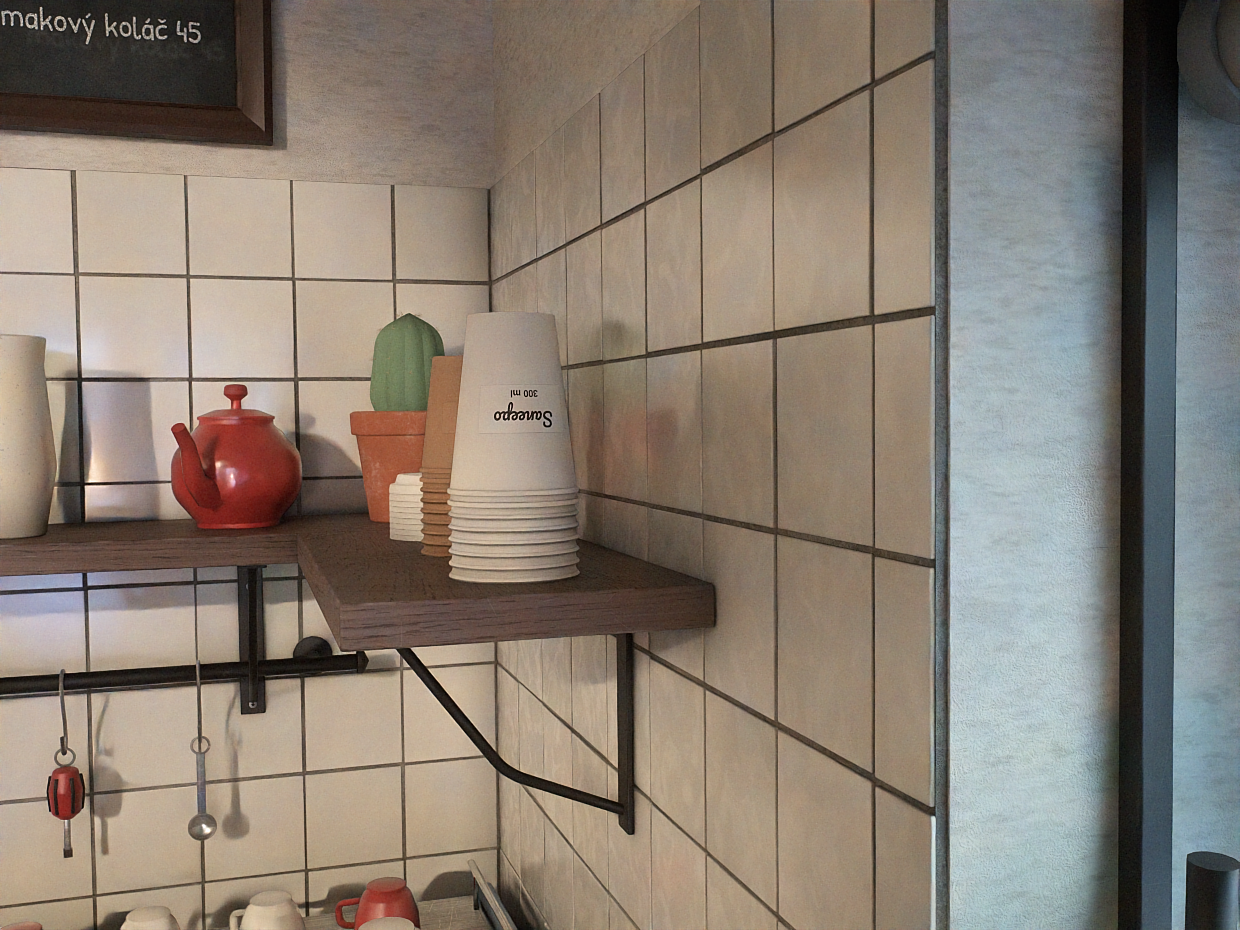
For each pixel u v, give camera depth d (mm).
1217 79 479
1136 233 503
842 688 569
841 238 559
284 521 1175
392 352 1142
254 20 1207
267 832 1255
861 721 552
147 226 1199
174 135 1190
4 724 1176
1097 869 521
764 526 649
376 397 1150
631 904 883
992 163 493
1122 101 511
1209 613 535
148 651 1214
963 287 491
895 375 517
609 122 891
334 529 1085
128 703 1210
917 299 499
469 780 1317
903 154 506
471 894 1322
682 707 772
